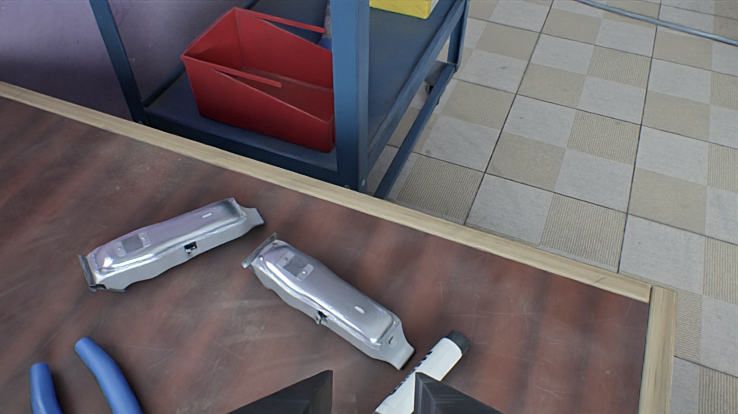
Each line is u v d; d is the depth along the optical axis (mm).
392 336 447
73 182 573
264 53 1022
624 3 1819
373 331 438
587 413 428
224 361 450
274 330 469
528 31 1706
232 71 866
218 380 440
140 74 1080
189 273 504
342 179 881
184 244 492
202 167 589
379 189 1092
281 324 472
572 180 1307
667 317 481
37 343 458
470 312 482
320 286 459
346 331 445
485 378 444
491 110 1465
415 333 469
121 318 474
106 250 477
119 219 543
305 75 1020
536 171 1324
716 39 1682
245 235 532
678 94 1519
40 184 571
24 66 845
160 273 496
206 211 511
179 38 1155
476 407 111
